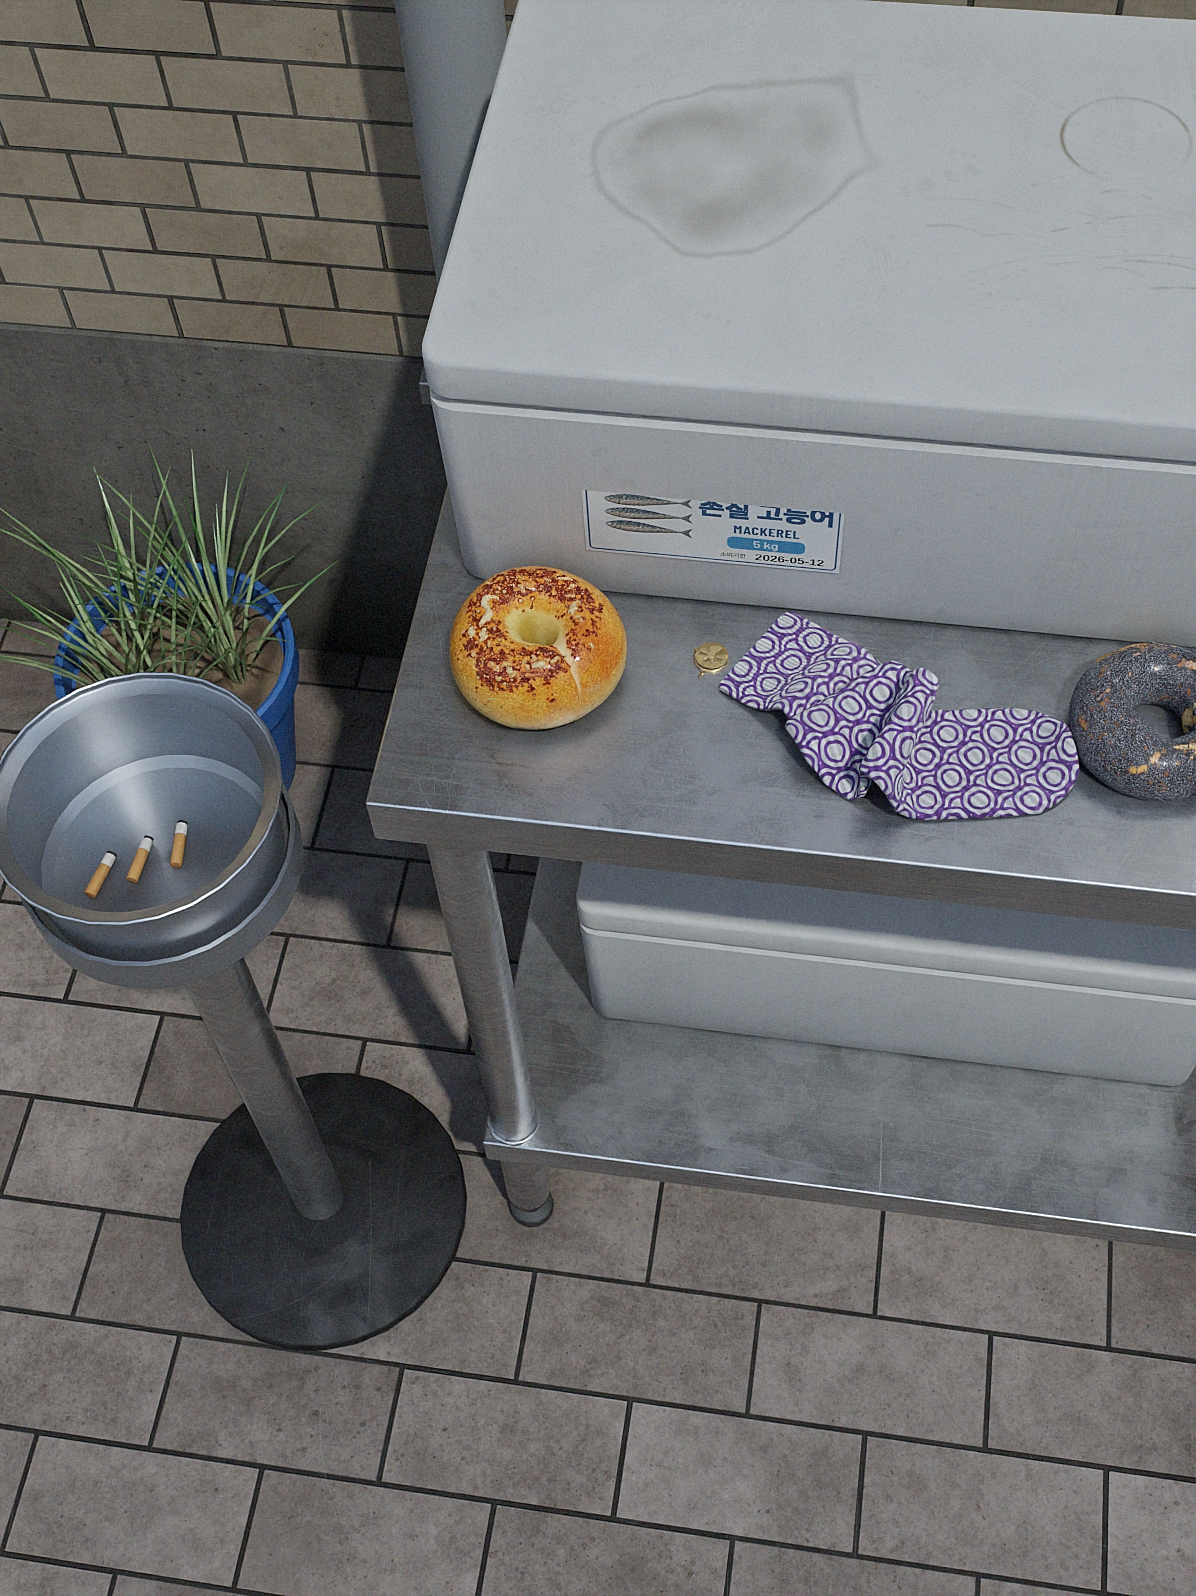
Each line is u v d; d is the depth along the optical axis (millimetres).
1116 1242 1719
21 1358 1704
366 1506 1626
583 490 1110
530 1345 1692
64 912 1133
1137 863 1076
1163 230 1069
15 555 2039
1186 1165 1546
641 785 1116
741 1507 1613
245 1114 1803
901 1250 1723
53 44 1478
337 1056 1846
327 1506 1627
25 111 1538
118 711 1225
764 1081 1599
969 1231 1730
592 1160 1574
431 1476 1636
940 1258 1718
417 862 1956
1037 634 1161
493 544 1166
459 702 1152
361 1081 1817
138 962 1171
